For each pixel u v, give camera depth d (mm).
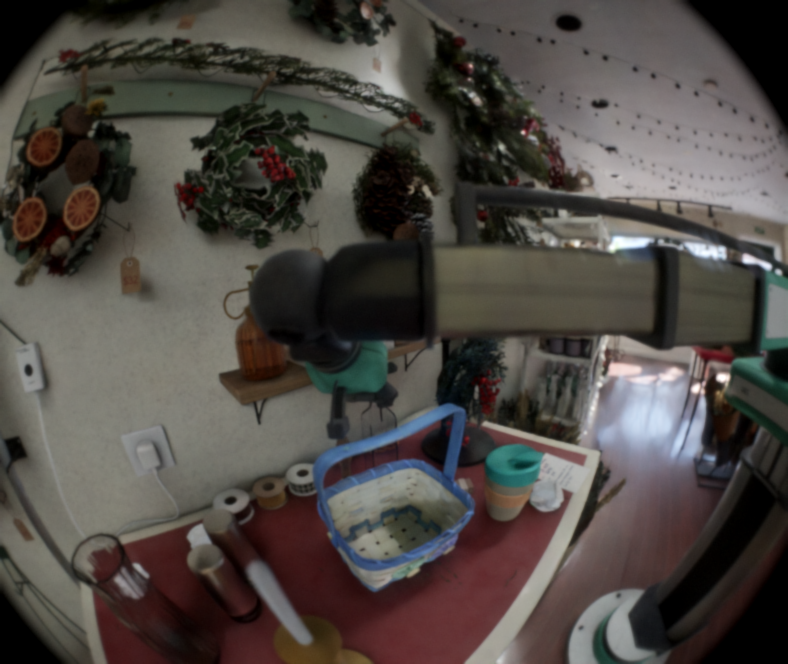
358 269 180
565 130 1730
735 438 726
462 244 171
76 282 269
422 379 887
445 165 856
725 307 127
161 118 303
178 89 291
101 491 299
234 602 209
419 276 171
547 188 1769
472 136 781
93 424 302
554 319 168
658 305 151
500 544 356
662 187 2213
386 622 245
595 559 771
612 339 3596
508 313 172
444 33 638
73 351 276
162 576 253
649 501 947
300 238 552
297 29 410
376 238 691
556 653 421
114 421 332
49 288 232
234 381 427
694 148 1063
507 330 175
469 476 539
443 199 863
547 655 427
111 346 327
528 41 808
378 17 551
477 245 168
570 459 530
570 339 1198
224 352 475
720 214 1975
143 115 274
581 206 168
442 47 638
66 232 209
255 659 168
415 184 638
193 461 440
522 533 367
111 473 320
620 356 3188
